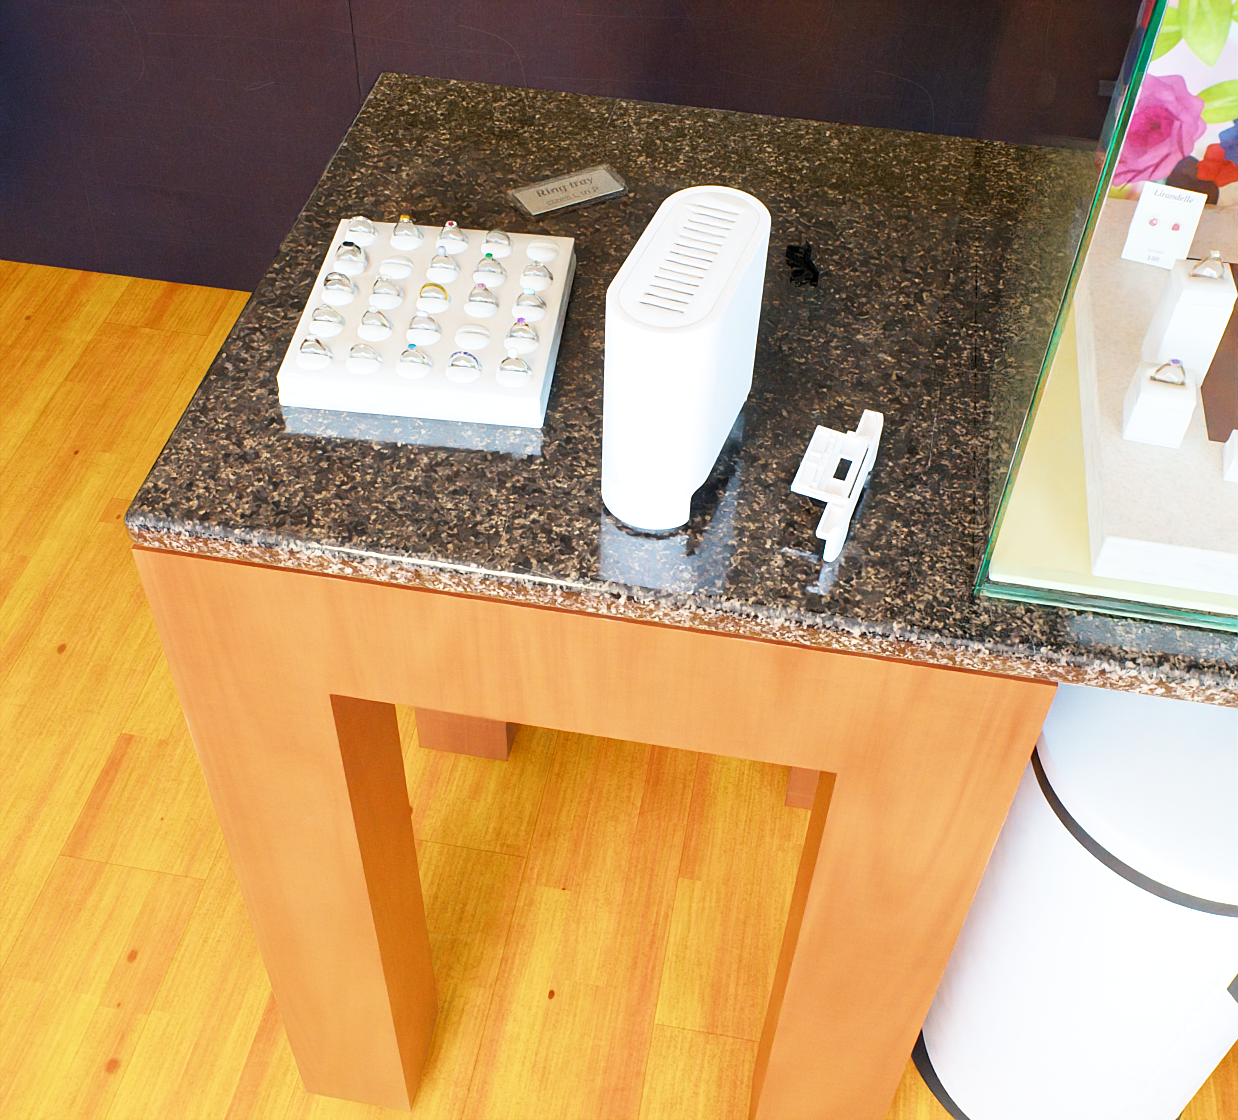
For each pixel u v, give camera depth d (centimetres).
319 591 95.8
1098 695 126.5
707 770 193.0
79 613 208.7
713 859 183.7
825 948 118.0
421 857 182.9
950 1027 156.7
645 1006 170.0
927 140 127.6
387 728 122.9
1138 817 118.3
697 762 193.8
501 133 126.6
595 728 101.6
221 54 226.5
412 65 222.1
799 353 106.9
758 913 178.7
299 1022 146.6
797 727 97.5
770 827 187.2
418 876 144.5
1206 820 117.9
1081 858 122.9
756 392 103.8
